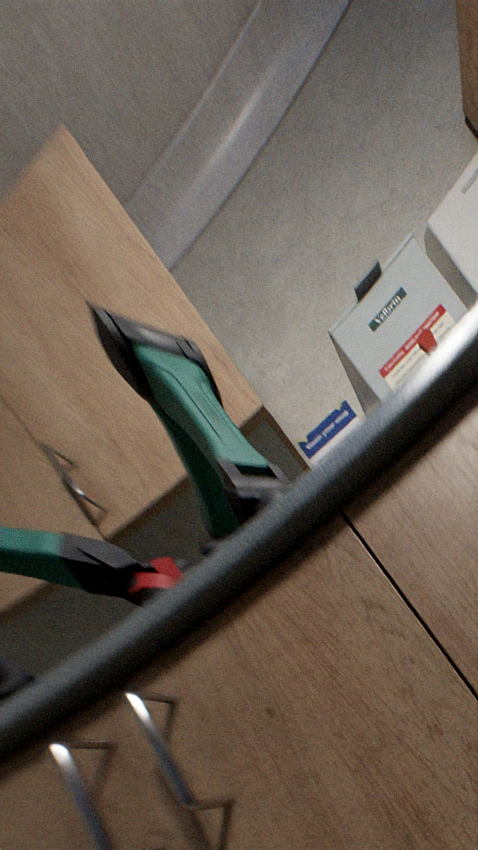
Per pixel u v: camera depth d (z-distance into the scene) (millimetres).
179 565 612
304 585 314
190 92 1100
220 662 323
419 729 277
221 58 1099
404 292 805
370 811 278
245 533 307
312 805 288
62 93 1037
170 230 1175
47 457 752
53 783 340
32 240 785
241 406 675
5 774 350
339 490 305
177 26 1057
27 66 1010
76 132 1065
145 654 332
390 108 1081
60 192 780
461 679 275
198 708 321
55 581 548
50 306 770
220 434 412
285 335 1099
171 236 1178
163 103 1091
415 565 294
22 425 764
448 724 273
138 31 1040
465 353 284
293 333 1095
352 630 300
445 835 263
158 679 333
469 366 292
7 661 433
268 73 1129
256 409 669
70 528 720
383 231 1060
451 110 1043
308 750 295
